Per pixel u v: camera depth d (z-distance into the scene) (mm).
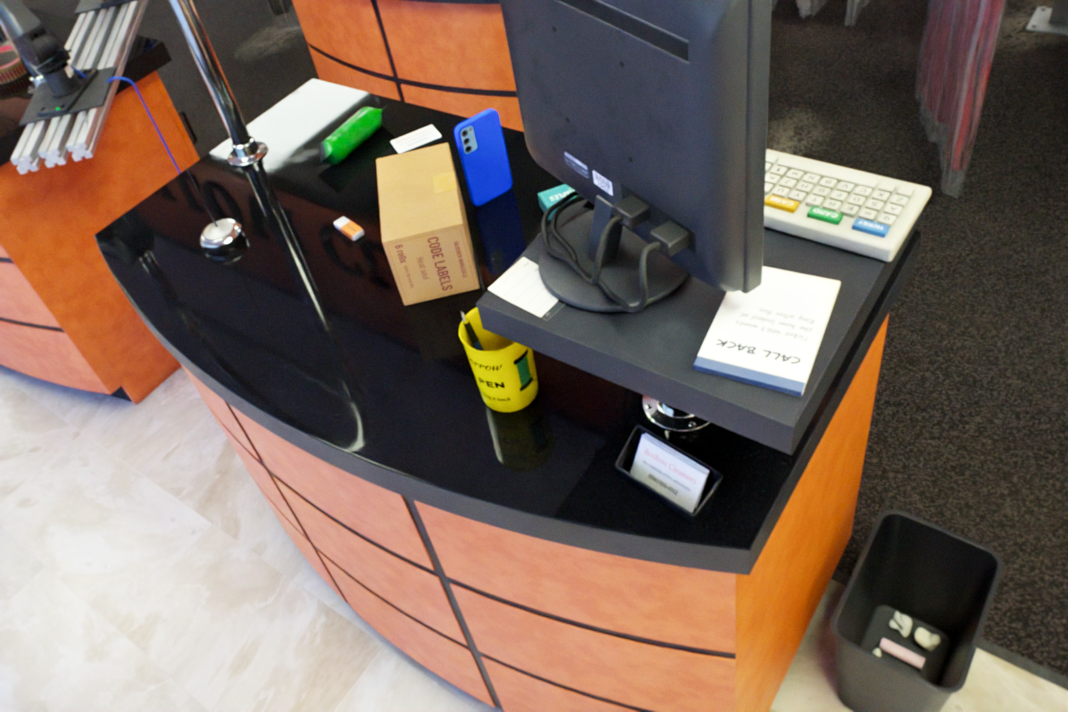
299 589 2040
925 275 2436
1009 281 2369
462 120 1710
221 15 4641
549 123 920
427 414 1172
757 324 842
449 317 1304
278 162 1709
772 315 847
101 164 2270
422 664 1758
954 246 2500
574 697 1445
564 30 801
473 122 1397
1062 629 1697
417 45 2333
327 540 1575
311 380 1256
